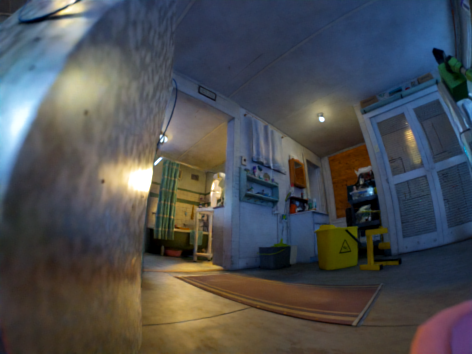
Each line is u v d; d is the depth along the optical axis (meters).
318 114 3.020
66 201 0.124
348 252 1.693
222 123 3.389
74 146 0.131
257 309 0.702
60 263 0.107
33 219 0.079
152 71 0.341
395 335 0.273
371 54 1.748
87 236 0.162
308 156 4.120
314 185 4.502
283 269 2.014
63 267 0.110
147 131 0.406
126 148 0.280
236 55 2.046
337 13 1.368
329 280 1.165
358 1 1.164
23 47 0.077
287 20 1.559
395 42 1.467
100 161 0.190
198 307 0.705
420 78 1.723
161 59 0.387
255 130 2.947
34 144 0.078
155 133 0.502
